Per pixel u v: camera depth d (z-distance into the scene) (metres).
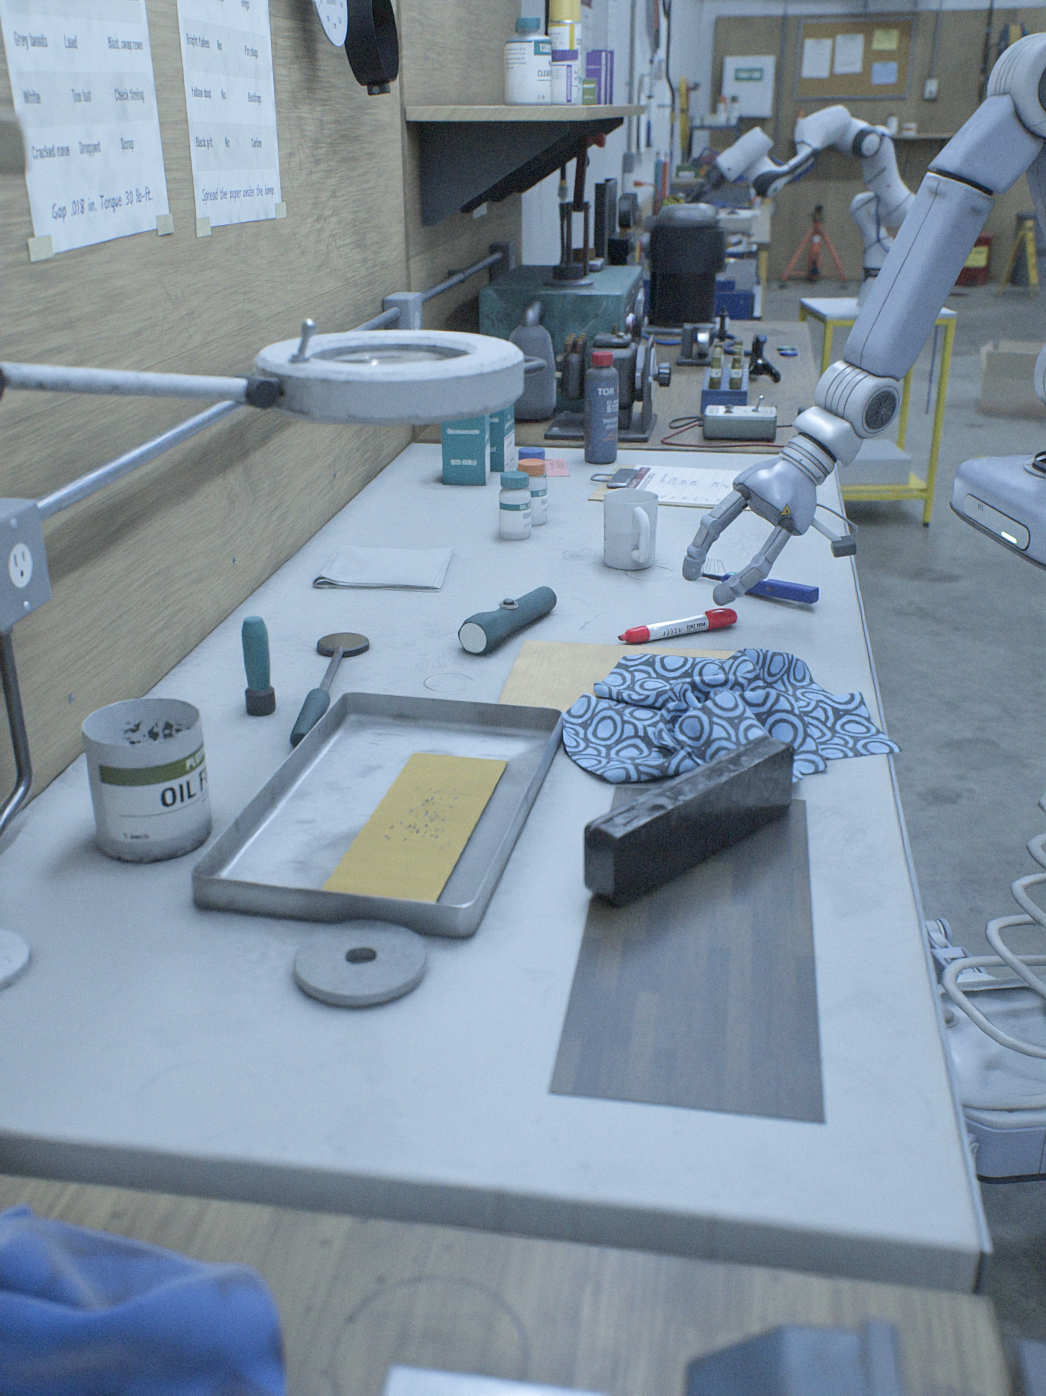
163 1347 0.638
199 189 1.469
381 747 1.288
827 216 11.924
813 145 4.600
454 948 0.982
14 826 1.154
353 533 1.944
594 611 1.637
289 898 1.007
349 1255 0.722
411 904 0.985
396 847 1.103
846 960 0.966
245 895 1.015
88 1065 0.866
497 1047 0.878
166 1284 0.698
